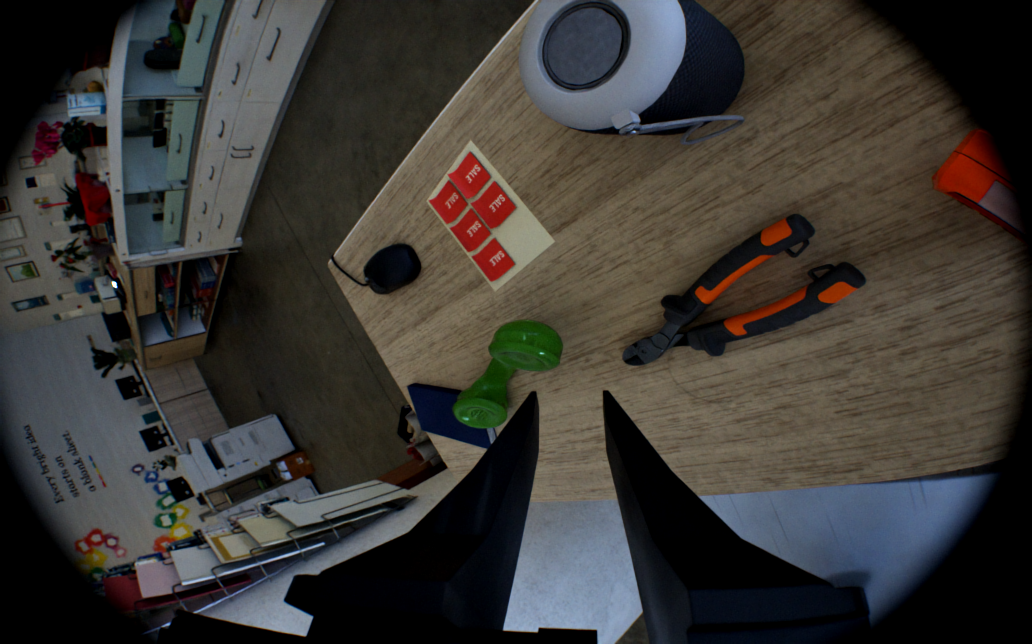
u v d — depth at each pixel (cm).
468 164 44.2
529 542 119.7
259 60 207.3
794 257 26.2
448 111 43.8
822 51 22.7
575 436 47.2
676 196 31.9
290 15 188.3
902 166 22.3
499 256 45.6
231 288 458.8
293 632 88.0
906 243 23.5
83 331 925.5
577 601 112.7
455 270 51.3
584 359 42.8
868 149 23.2
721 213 30.2
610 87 20.0
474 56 154.3
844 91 22.8
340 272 70.6
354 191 235.8
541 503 131.9
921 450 25.8
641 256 35.3
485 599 9.0
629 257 36.1
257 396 538.5
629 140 32.7
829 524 38.0
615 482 12.2
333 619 7.8
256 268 382.5
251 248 375.4
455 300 53.2
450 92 167.8
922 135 21.0
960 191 12.6
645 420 40.4
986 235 20.4
